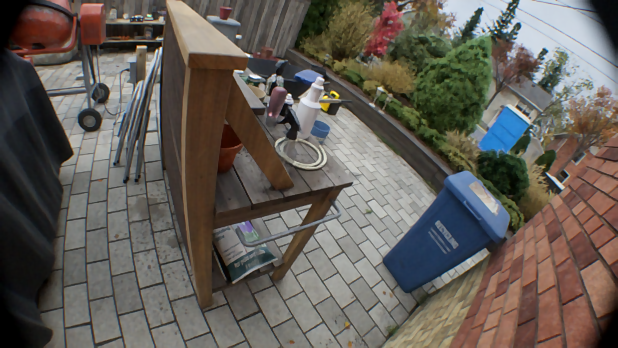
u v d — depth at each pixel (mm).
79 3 2078
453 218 1211
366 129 3797
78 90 1423
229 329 1017
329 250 1677
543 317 340
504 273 773
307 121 852
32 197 617
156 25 3281
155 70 1012
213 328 987
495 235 969
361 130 3673
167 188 1520
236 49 309
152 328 846
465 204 1090
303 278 1428
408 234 1521
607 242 300
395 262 1644
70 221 975
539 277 493
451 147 3416
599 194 449
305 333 1149
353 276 1567
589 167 645
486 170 3266
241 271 1013
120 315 807
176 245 1248
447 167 3307
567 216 588
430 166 3134
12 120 514
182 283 1098
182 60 402
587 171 637
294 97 2537
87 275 842
